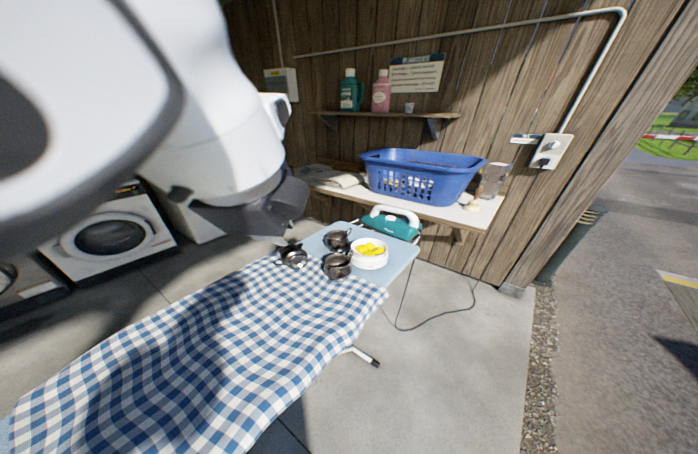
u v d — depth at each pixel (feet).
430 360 3.859
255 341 1.616
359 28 4.309
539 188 3.920
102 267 5.325
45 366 3.710
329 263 2.279
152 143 0.218
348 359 3.861
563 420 3.141
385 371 3.691
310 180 4.952
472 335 4.294
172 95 0.221
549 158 3.524
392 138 5.001
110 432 1.160
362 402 3.299
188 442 1.128
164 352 1.537
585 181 3.539
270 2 5.078
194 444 1.121
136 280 5.558
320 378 3.586
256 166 0.455
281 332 1.682
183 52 0.270
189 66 0.285
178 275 5.737
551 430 3.042
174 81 0.222
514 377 3.627
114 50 0.174
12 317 4.558
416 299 5.091
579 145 3.383
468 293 5.272
